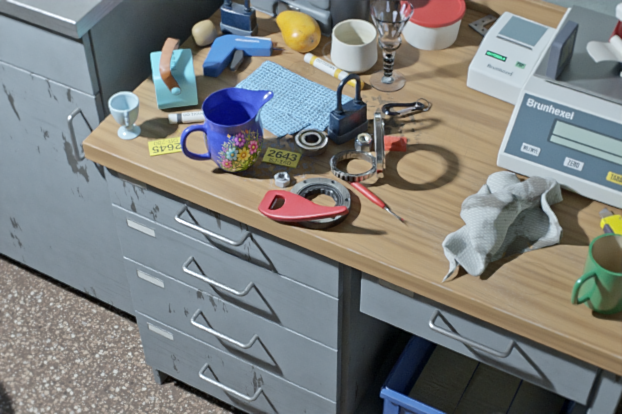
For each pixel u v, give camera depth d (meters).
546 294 1.547
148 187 1.824
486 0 2.020
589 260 1.475
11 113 2.083
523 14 1.998
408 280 1.589
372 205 1.678
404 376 2.074
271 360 2.006
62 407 2.328
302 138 1.766
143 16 1.950
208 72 1.901
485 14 2.041
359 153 1.746
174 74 1.793
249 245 1.786
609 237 1.504
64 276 2.435
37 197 2.253
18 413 2.316
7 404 2.333
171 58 1.816
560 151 1.668
